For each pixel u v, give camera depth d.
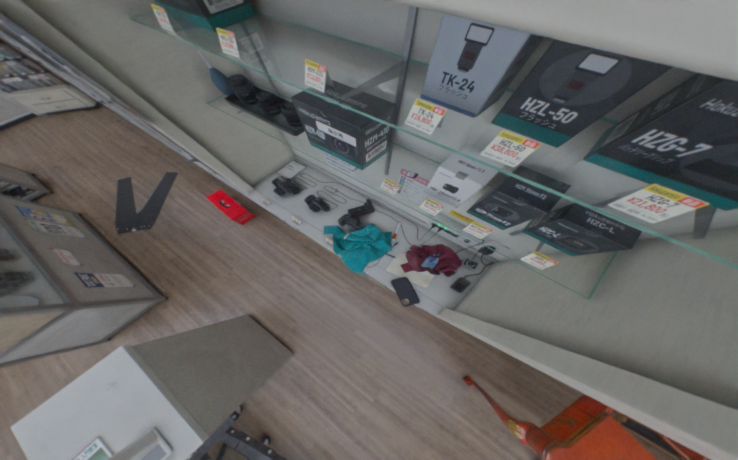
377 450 1.314
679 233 0.375
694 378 0.230
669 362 0.254
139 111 0.582
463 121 0.424
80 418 0.724
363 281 1.776
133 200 2.208
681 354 0.252
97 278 1.488
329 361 1.529
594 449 0.793
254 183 1.144
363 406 1.411
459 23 0.218
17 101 2.685
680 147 0.200
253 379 1.069
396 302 1.696
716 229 0.334
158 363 0.844
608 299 0.379
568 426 0.875
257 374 1.118
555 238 0.423
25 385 1.514
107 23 0.465
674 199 0.199
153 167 2.410
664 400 0.209
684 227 0.362
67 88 2.591
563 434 0.856
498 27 0.204
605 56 0.182
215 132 0.801
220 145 0.852
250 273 1.833
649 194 0.206
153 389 0.754
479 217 0.479
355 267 0.917
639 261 0.392
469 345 1.550
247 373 1.082
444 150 0.521
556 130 0.252
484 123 0.403
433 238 0.982
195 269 1.862
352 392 1.446
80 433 0.706
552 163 0.395
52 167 2.452
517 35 0.201
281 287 1.773
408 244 0.972
